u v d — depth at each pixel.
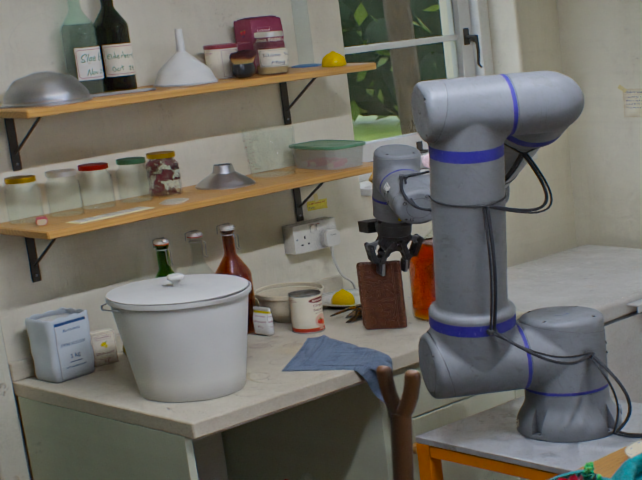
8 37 3.125
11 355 3.212
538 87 2.572
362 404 3.241
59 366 3.151
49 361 3.150
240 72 3.331
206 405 2.913
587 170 4.499
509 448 2.816
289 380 3.048
